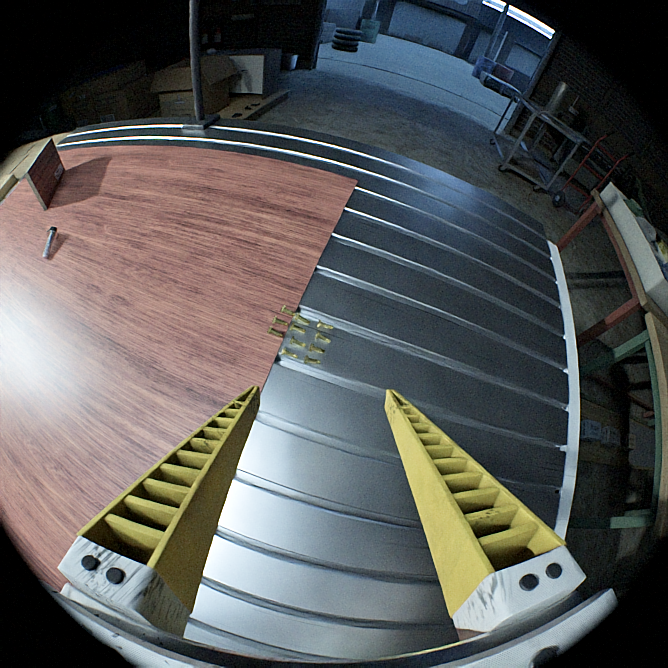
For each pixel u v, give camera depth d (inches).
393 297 12.55
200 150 15.07
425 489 3.30
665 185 78.74
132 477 7.50
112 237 11.31
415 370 10.94
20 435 6.50
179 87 52.90
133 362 9.17
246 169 14.50
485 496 2.67
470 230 15.22
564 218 85.89
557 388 11.73
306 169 15.12
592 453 38.30
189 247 11.65
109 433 7.91
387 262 12.97
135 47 88.46
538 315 13.45
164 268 11.02
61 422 7.47
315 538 7.92
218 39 95.03
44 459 6.58
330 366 10.49
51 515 5.67
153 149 14.90
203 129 16.39
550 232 77.13
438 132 93.39
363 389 10.82
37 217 11.20
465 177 79.12
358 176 15.62
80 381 8.35
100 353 9.00
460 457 3.44
